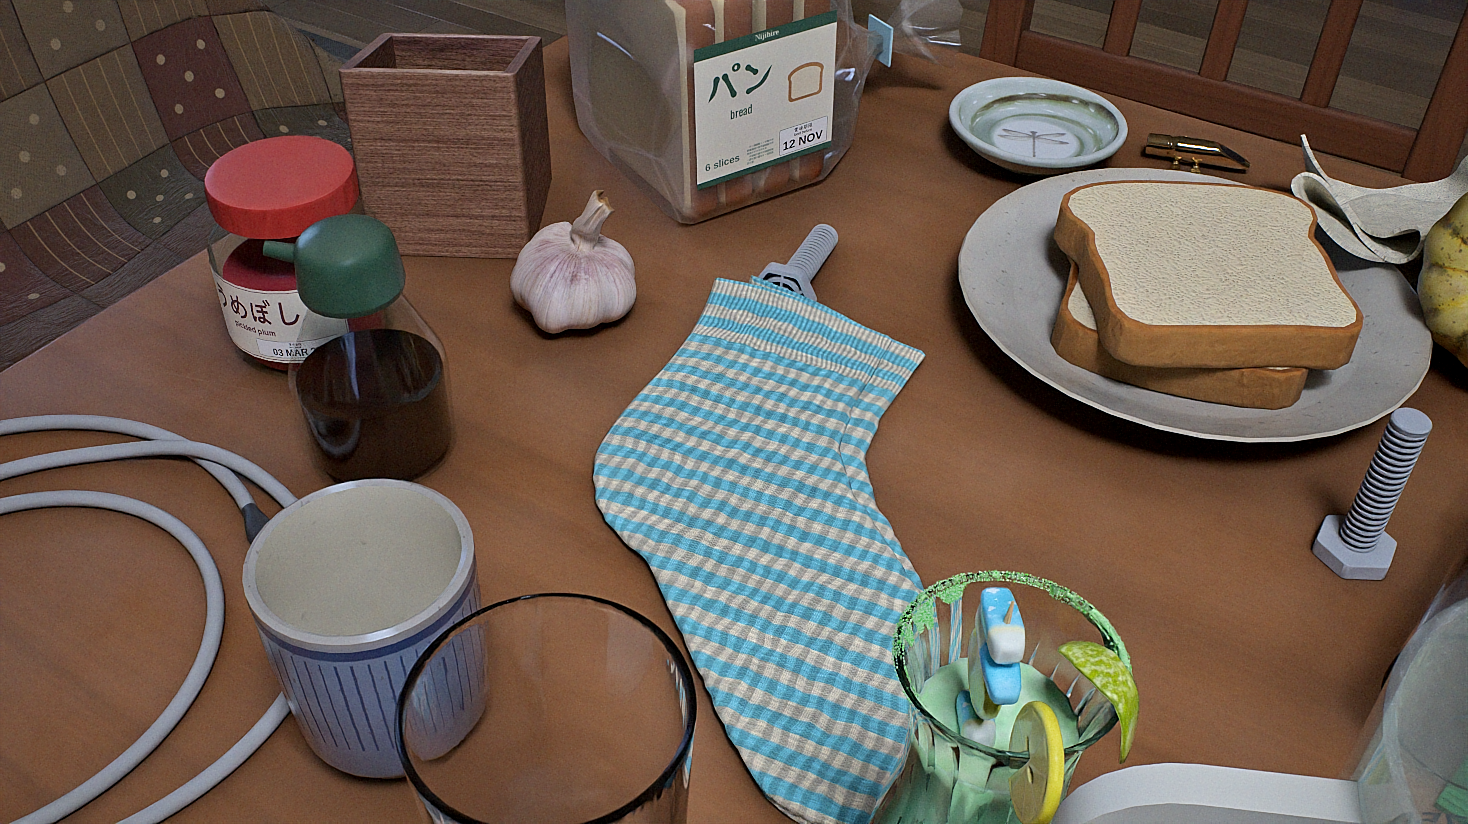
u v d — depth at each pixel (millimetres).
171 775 431
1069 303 587
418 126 612
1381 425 574
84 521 517
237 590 492
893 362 595
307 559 422
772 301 604
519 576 500
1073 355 579
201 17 1984
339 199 549
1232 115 1063
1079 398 544
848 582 490
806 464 538
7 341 1697
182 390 578
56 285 1789
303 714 400
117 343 602
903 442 561
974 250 629
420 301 630
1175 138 733
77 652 468
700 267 655
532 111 645
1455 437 569
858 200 705
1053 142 738
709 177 662
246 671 464
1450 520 531
